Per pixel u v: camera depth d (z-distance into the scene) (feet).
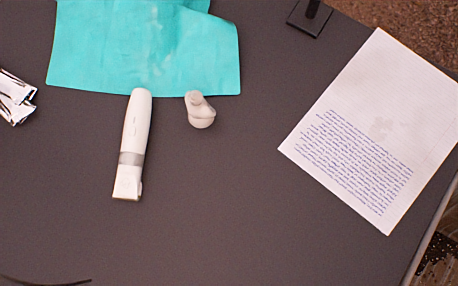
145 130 2.131
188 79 2.226
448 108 2.238
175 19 2.198
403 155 2.184
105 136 2.228
